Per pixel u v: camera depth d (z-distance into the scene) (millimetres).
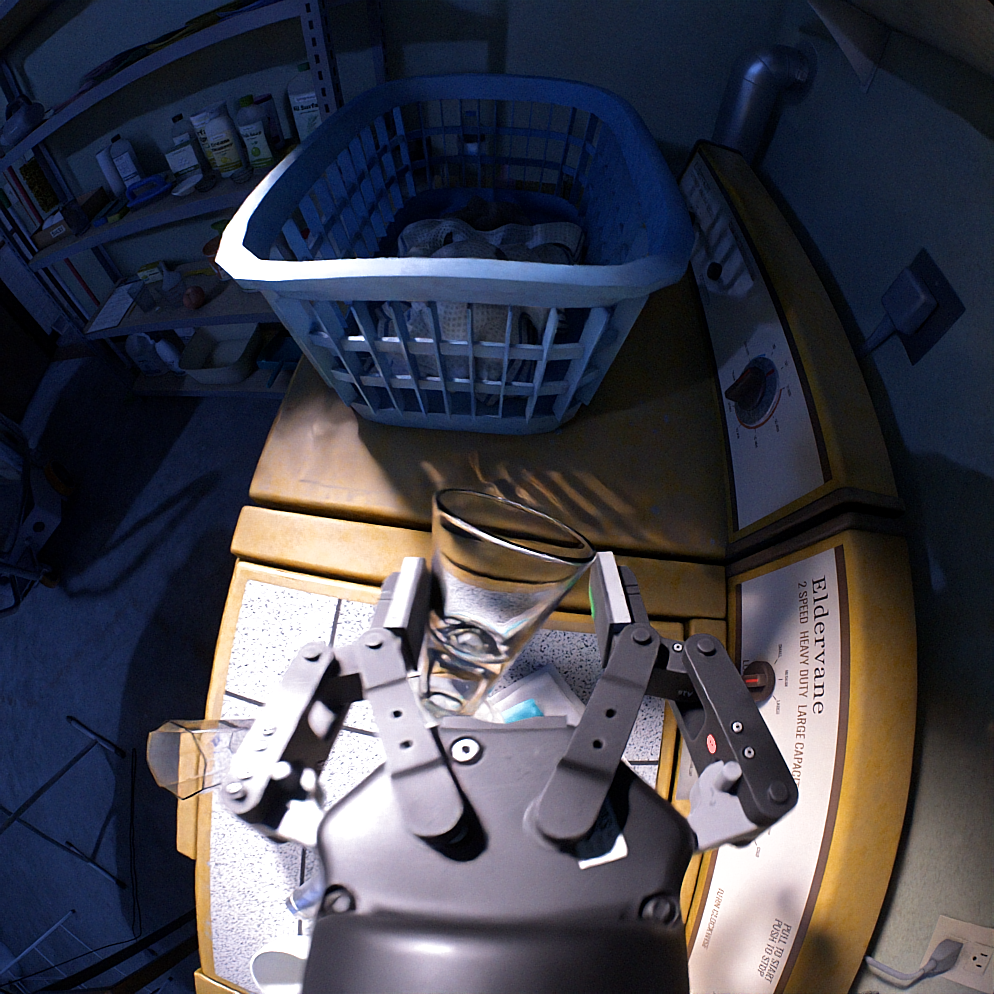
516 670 394
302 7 348
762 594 374
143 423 1601
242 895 285
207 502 1455
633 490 470
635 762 358
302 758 99
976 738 193
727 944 222
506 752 92
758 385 409
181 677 1205
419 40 619
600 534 451
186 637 1260
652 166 320
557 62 657
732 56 524
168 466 1514
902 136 254
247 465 1514
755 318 436
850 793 200
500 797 82
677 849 66
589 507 462
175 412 1618
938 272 279
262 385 1535
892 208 331
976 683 218
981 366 243
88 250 1118
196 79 612
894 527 273
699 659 108
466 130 540
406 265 242
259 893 289
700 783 84
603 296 251
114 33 351
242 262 251
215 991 215
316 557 438
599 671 394
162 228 1108
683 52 558
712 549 445
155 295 1206
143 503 1450
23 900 586
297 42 585
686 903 295
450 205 671
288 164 323
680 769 357
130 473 1503
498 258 430
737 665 383
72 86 440
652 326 568
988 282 206
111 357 1786
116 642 1229
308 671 113
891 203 330
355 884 64
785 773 74
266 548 441
